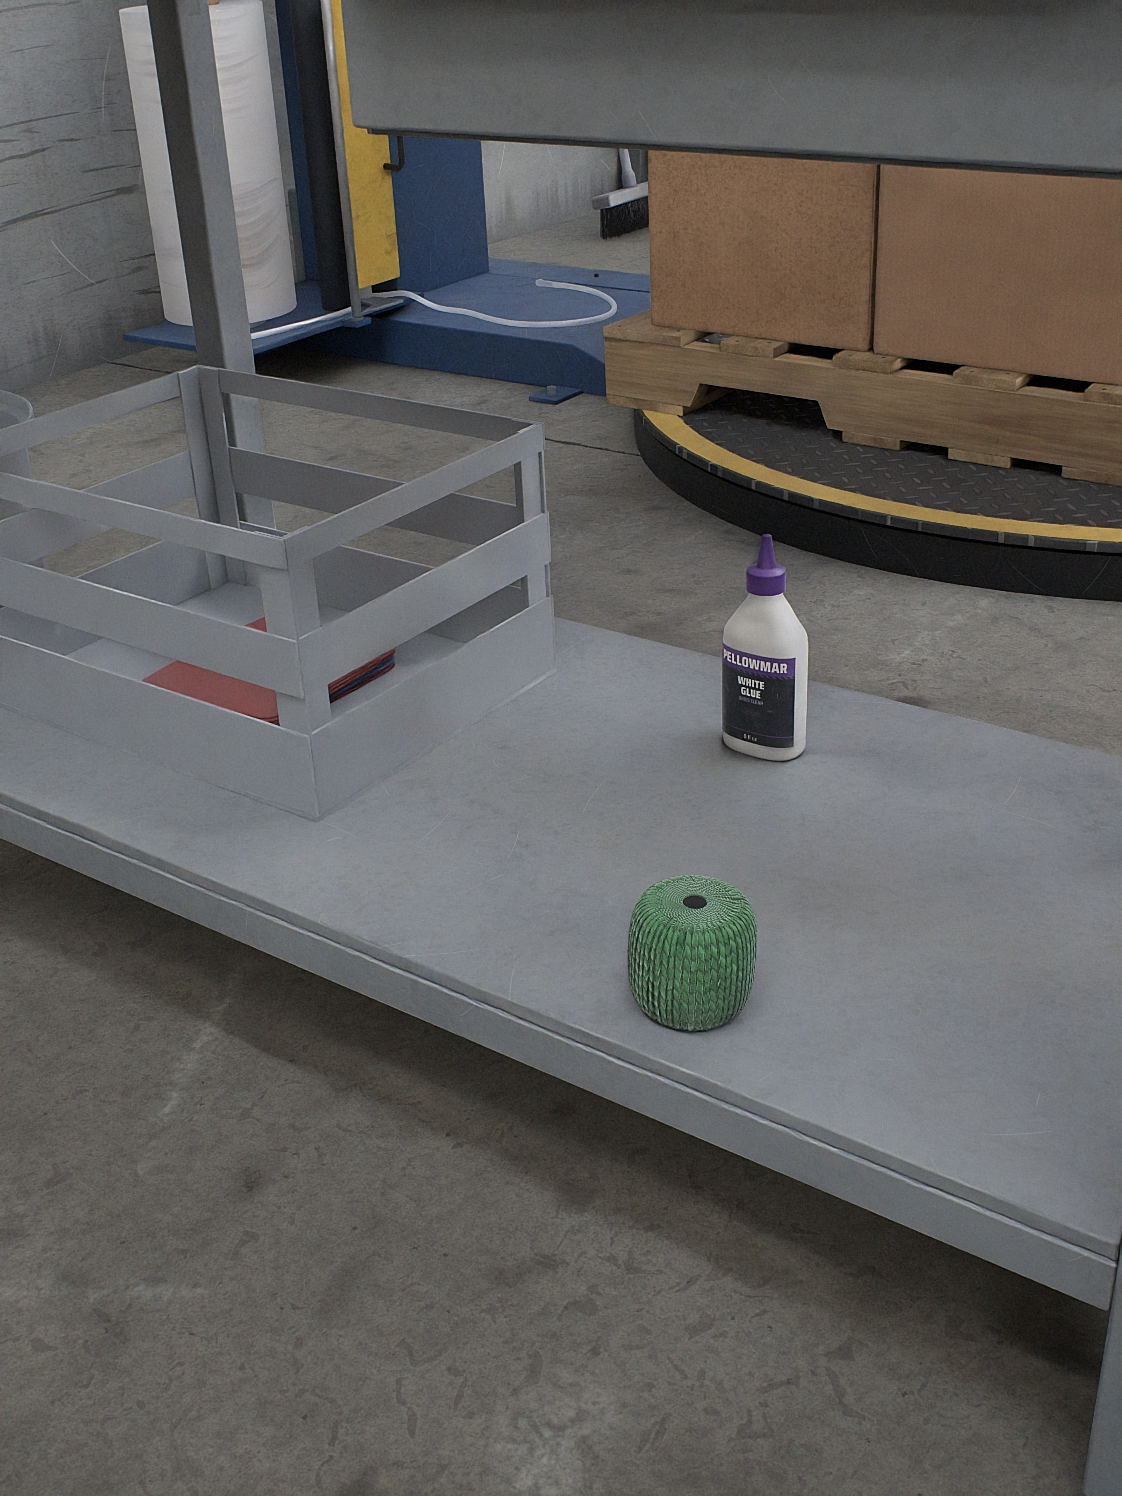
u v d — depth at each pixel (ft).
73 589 4.210
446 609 4.212
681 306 8.072
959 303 7.230
